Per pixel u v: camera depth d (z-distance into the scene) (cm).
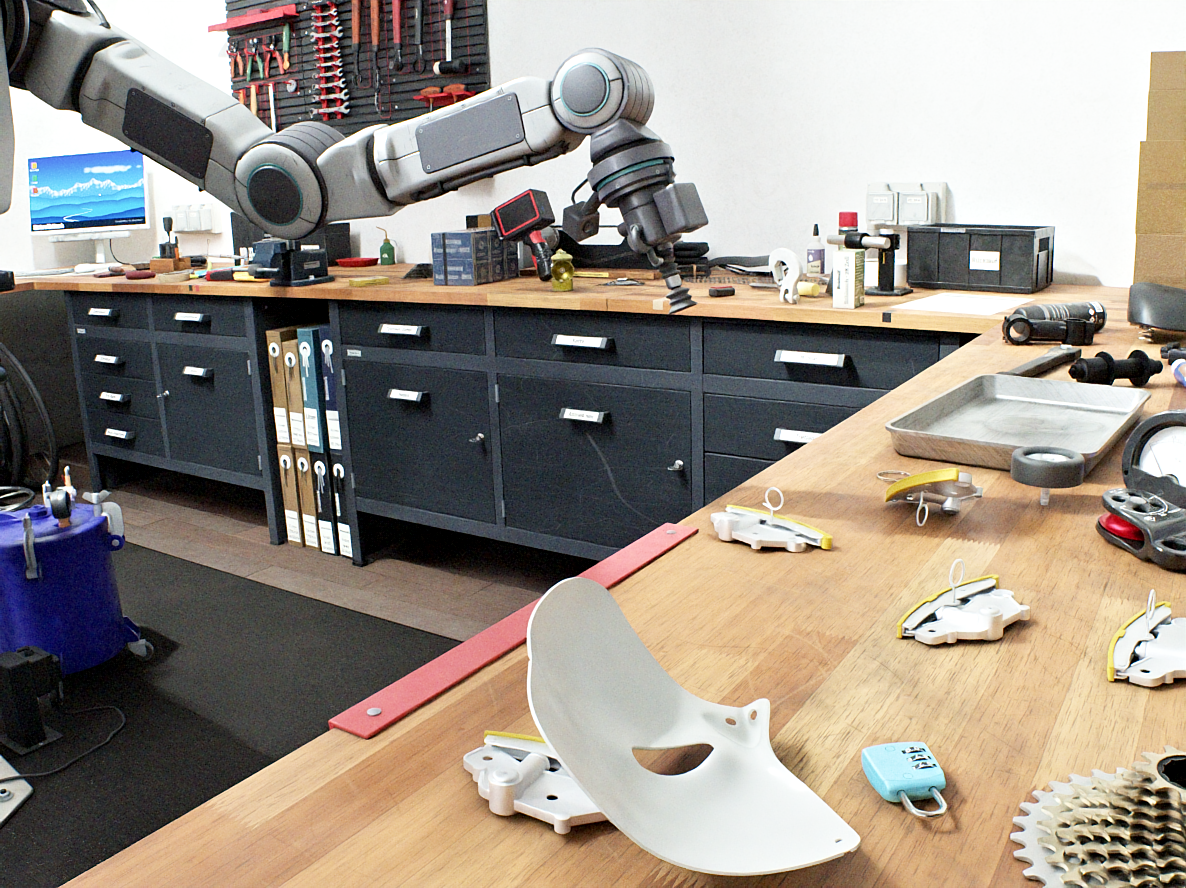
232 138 91.6
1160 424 81.2
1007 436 107.1
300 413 311.8
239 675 240.2
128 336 351.2
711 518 84.1
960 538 78.7
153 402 351.4
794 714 54.2
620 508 251.6
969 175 252.7
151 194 436.2
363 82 351.1
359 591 290.8
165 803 188.2
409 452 286.7
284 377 313.6
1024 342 160.9
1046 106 238.4
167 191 429.4
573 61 78.5
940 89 251.5
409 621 270.1
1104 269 239.8
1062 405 119.3
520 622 66.4
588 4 300.1
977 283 230.8
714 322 227.2
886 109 260.3
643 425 242.6
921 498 82.3
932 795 44.9
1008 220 249.9
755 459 228.6
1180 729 50.0
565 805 45.5
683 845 41.7
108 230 422.5
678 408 236.3
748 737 51.5
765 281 261.5
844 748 50.7
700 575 73.8
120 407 364.2
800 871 41.5
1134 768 40.6
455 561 311.8
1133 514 73.1
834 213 274.7
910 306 208.9
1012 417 113.9
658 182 79.2
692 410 234.3
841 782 47.7
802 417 219.9
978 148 249.8
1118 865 38.3
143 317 343.7
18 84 94.2
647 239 79.5
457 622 268.7
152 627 267.7
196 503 376.3
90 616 231.1
